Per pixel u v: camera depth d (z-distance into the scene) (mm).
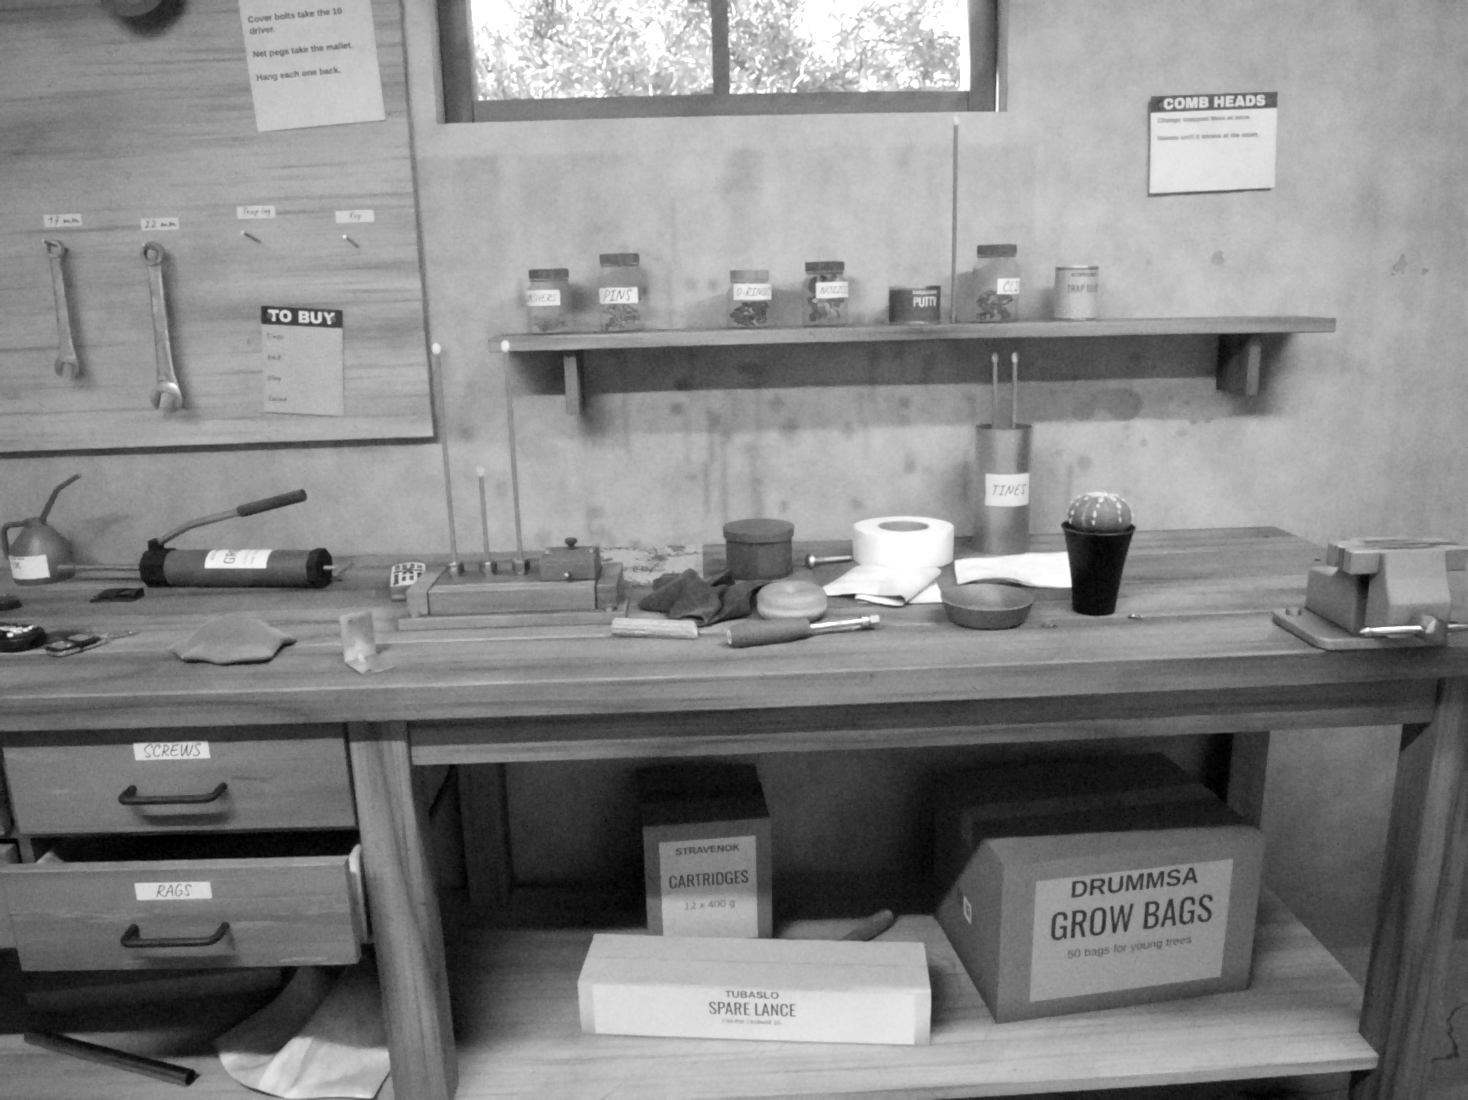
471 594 1453
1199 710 1342
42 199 1693
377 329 1759
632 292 1694
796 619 1373
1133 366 1840
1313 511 1908
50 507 1722
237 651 1335
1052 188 1767
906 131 1737
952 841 1741
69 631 1477
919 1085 1465
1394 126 1762
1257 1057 1490
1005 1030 1568
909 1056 1522
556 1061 1529
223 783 1298
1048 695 1282
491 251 1761
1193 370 1844
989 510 1748
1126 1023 1572
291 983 1624
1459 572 1946
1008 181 1761
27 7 1626
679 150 1732
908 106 1795
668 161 1735
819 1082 1477
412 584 1484
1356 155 1771
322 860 1282
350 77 1667
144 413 1777
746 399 1830
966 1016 1601
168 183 1695
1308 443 1879
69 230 1705
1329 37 1726
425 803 1379
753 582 1529
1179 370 1844
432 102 1701
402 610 1540
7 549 1775
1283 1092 1748
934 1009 1620
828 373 1825
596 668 1290
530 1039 1576
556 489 1854
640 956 1619
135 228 1709
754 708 1274
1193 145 1752
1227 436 1872
